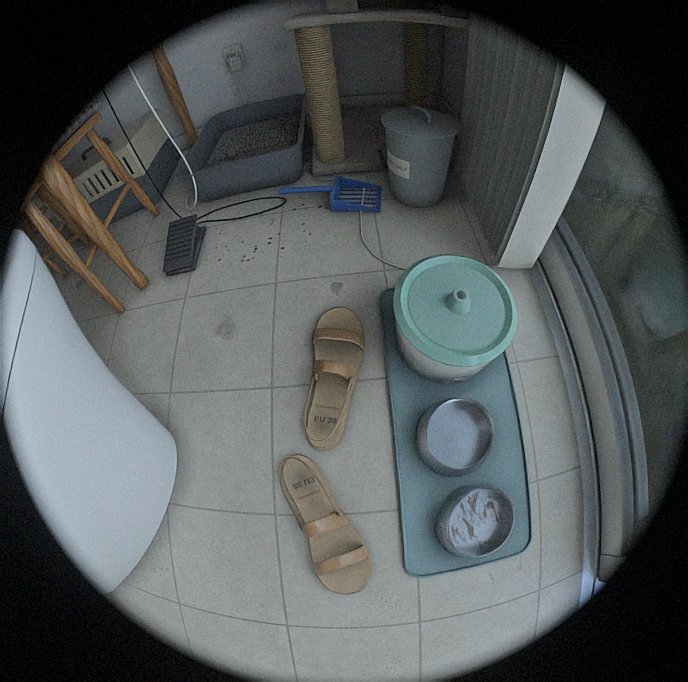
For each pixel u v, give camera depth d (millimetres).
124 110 758
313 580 413
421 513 449
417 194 682
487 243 664
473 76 445
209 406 559
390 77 860
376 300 622
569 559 363
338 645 349
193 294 675
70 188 372
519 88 320
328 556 421
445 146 555
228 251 719
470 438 486
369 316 608
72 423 212
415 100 849
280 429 532
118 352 632
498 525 415
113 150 644
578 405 488
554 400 502
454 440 488
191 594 396
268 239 720
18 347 135
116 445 307
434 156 573
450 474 461
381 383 552
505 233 545
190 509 475
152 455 412
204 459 516
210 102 871
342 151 770
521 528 411
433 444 489
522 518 419
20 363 137
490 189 553
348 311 595
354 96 934
